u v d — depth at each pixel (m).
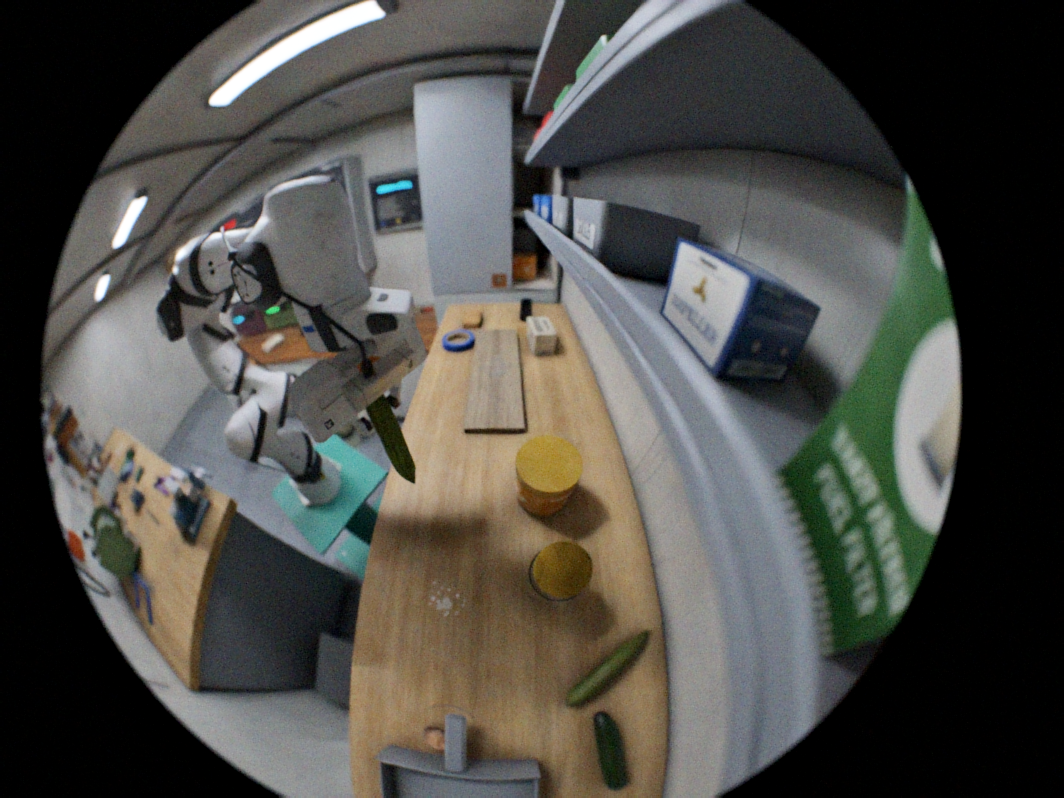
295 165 0.998
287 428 1.752
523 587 0.360
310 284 0.186
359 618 0.296
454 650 0.275
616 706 0.174
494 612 0.328
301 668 0.406
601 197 0.567
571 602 0.334
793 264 0.120
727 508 0.068
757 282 0.086
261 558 0.493
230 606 0.289
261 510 1.190
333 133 0.912
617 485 0.498
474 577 0.374
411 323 0.331
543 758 0.109
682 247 0.148
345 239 0.188
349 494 0.680
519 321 1.024
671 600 0.280
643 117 0.150
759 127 0.060
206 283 0.208
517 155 0.962
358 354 0.284
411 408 0.676
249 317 1.619
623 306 0.166
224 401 2.001
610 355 0.642
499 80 0.521
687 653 0.188
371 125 0.935
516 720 0.176
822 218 0.066
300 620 0.545
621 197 0.458
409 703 0.189
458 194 0.875
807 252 0.099
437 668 0.247
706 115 0.091
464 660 0.262
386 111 0.848
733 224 0.186
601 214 0.233
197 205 0.716
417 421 0.642
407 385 1.550
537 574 0.274
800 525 0.051
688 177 0.233
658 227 0.227
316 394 0.235
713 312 0.127
